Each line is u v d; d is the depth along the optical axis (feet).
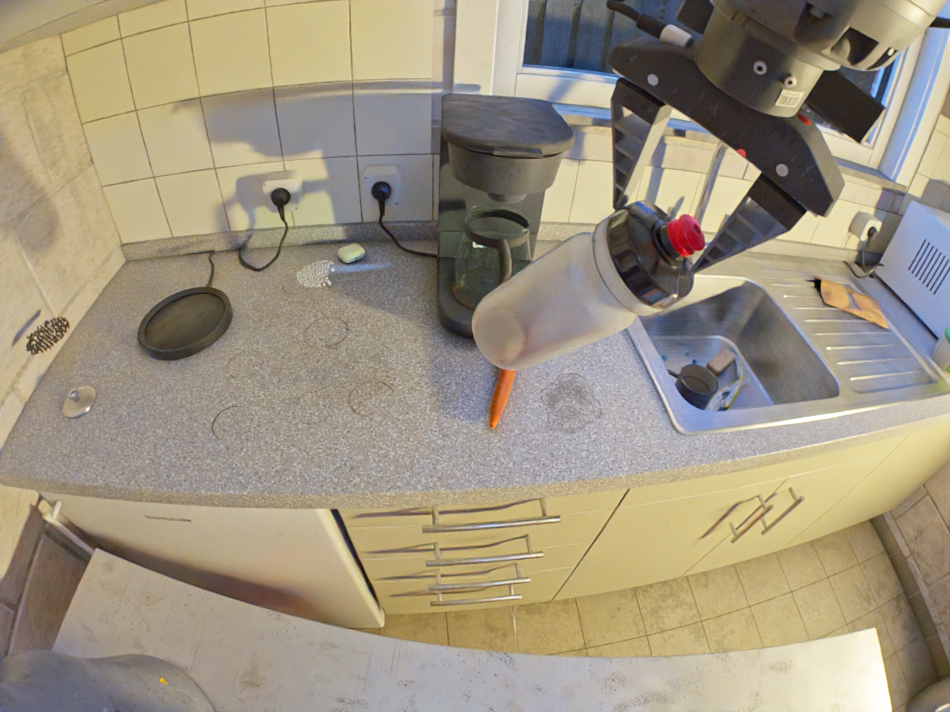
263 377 2.092
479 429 1.959
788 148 0.503
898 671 3.076
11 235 1.654
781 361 2.826
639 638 3.794
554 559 2.824
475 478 1.778
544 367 2.260
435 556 2.327
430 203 2.962
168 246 2.825
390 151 2.670
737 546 3.426
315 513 1.946
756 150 0.544
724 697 1.318
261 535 2.093
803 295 3.013
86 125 2.110
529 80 2.621
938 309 2.713
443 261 2.647
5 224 1.583
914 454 2.896
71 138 2.032
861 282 3.320
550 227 3.137
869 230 3.160
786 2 0.310
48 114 1.763
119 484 1.567
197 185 2.602
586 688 1.387
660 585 4.205
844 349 2.575
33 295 1.868
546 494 1.841
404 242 3.077
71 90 1.916
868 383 2.335
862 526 4.580
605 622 3.927
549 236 3.189
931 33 2.052
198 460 1.714
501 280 2.028
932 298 2.770
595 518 2.411
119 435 1.747
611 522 2.490
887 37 0.283
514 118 1.880
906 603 3.683
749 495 2.584
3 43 0.957
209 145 2.432
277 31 2.037
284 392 2.034
